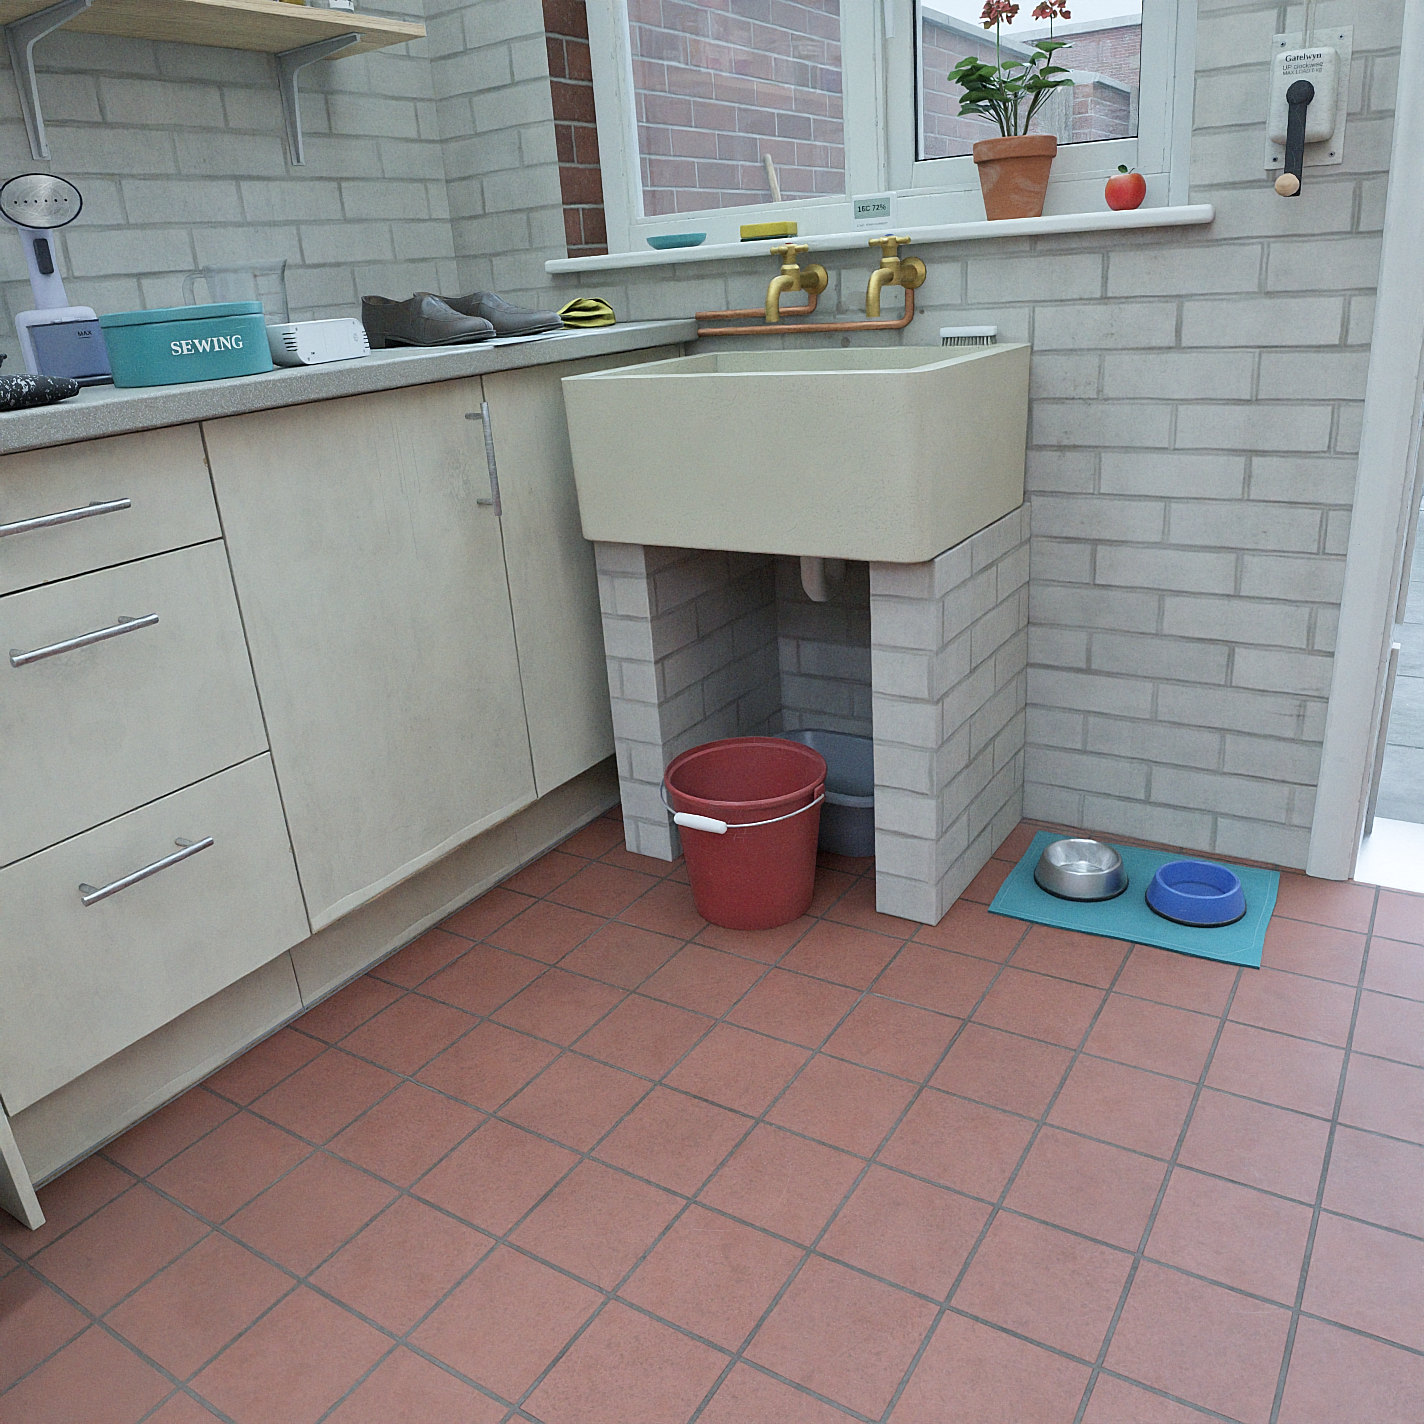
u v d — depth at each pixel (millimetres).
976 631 1766
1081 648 1951
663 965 1752
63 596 1247
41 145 1657
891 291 1917
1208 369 1697
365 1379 1102
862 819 1978
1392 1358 1036
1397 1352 1041
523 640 1898
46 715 1249
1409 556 1782
